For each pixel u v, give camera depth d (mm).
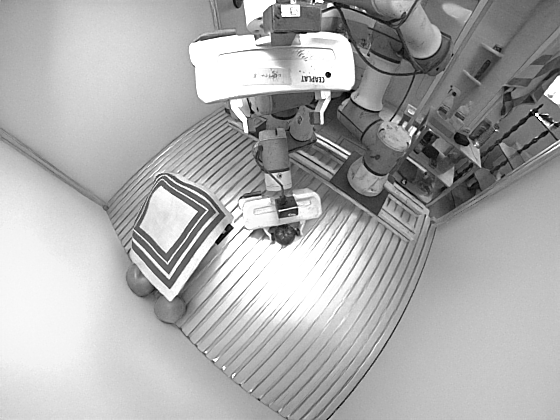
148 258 396
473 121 899
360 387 313
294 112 529
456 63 1085
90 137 383
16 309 86
